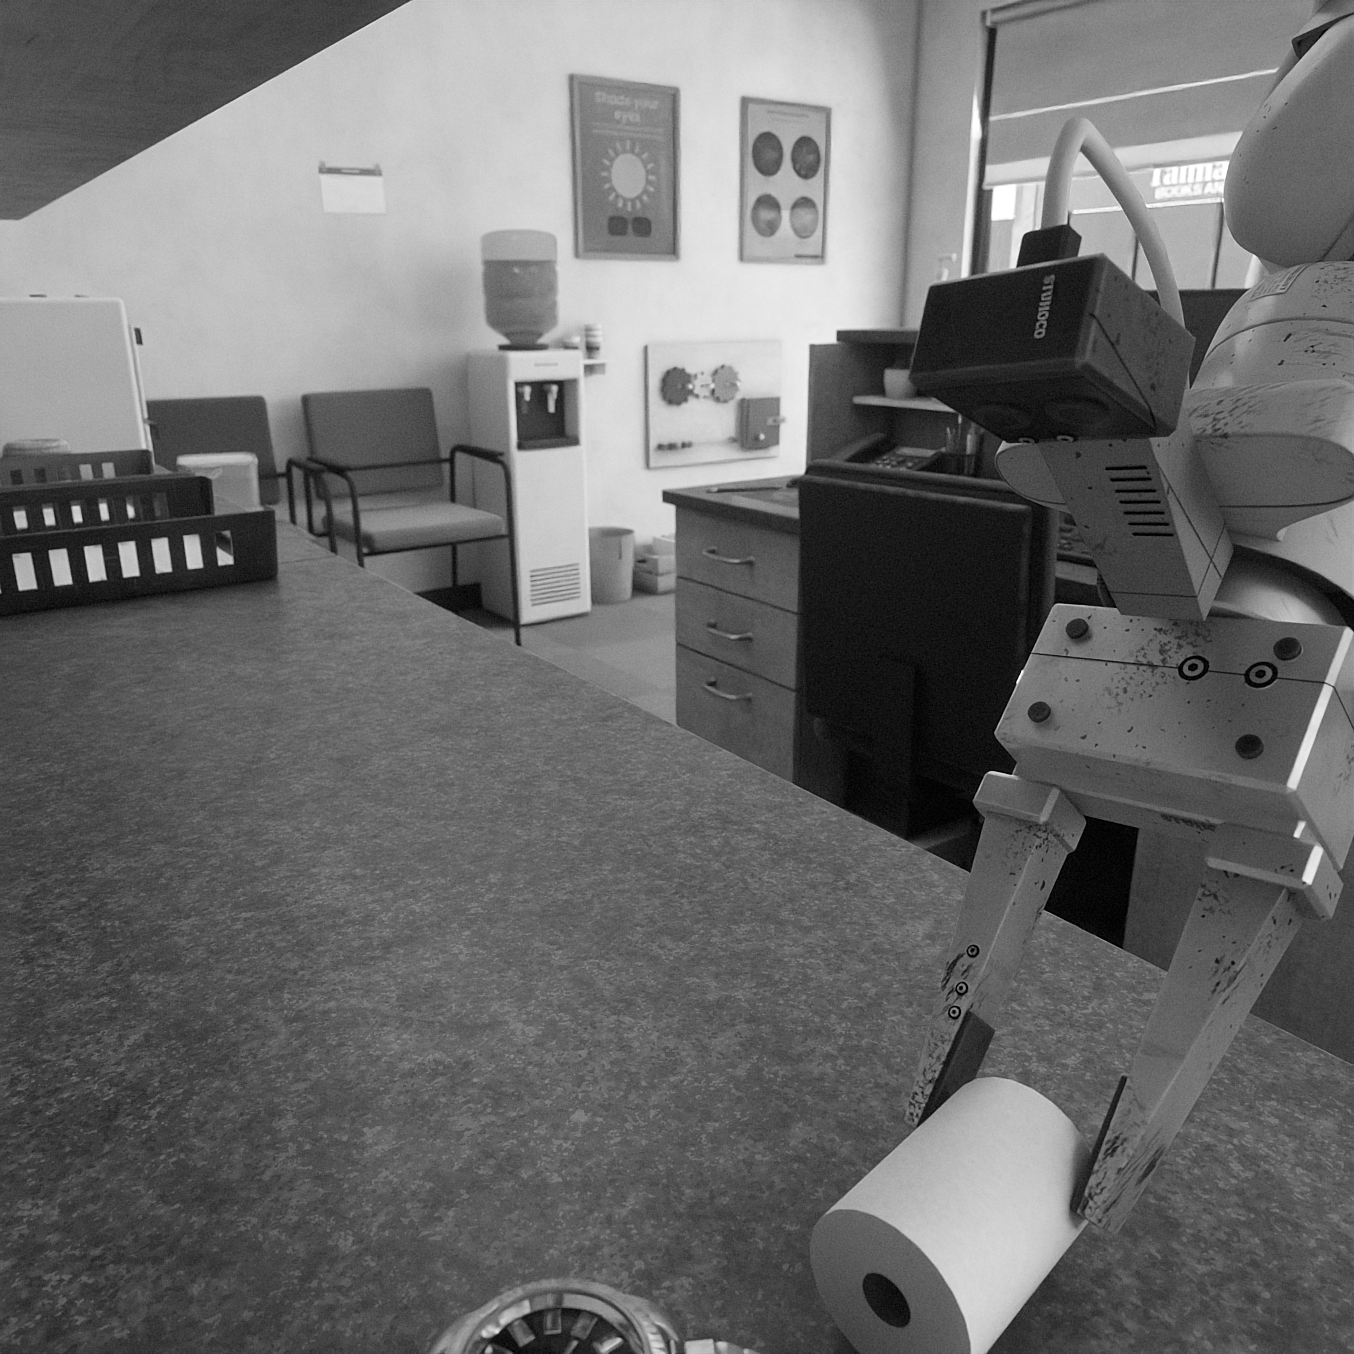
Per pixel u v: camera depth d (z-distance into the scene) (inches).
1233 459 10.09
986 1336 8.74
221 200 137.26
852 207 194.98
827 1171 11.53
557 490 157.93
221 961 15.31
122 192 130.99
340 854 18.31
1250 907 10.07
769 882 17.35
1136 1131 9.67
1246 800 10.43
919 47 194.00
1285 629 10.72
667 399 180.94
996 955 11.52
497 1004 14.33
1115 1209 9.71
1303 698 10.23
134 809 20.00
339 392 148.06
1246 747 10.24
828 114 186.41
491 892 17.09
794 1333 9.71
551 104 158.63
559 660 145.74
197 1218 10.98
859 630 66.11
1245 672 10.72
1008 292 8.78
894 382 102.04
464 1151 11.83
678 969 15.07
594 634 157.31
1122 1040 13.57
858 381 104.92
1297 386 9.70
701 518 93.13
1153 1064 9.87
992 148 187.44
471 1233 10.78
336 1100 12.61
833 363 102.56
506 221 159.10
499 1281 10.25
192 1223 10.92
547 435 159.56
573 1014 14.12
